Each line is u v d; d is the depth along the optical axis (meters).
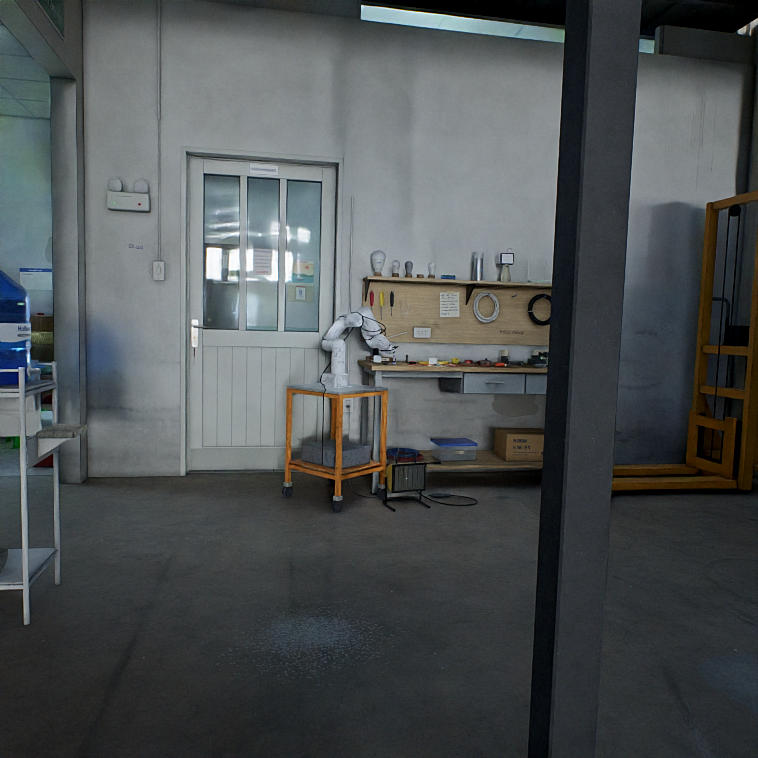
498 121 4.397
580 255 1.137
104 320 4.059
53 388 2.390
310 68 4.143
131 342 4.099
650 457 4.839
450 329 4.451
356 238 4.297
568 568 1.189
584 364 1.158
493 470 4.622
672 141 4.640
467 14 4.440
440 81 4.302
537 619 1.278
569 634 1.202
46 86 5.995
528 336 4.559
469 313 4.465
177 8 3.971
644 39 4.680
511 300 4.512
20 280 7.054
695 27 4.899
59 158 3.790
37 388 2.201
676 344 4.793
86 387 4.072
